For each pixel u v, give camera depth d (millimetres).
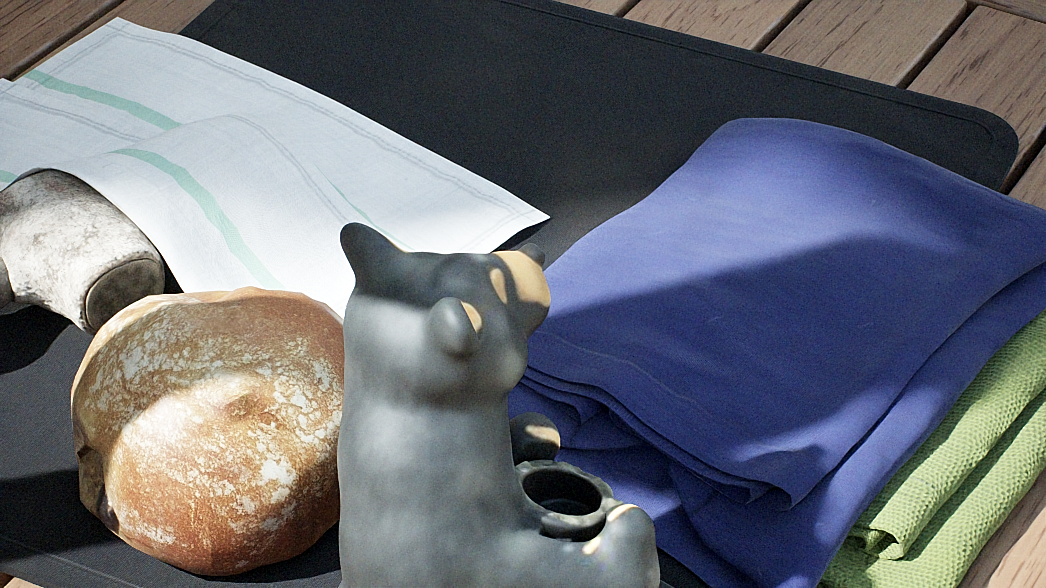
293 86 904
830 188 809
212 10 951
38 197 790
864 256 769
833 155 820
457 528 604
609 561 617
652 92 905
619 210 843
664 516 712
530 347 750
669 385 732
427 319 591
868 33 948
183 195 793
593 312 763
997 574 701
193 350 682
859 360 737
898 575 690
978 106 906
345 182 845
